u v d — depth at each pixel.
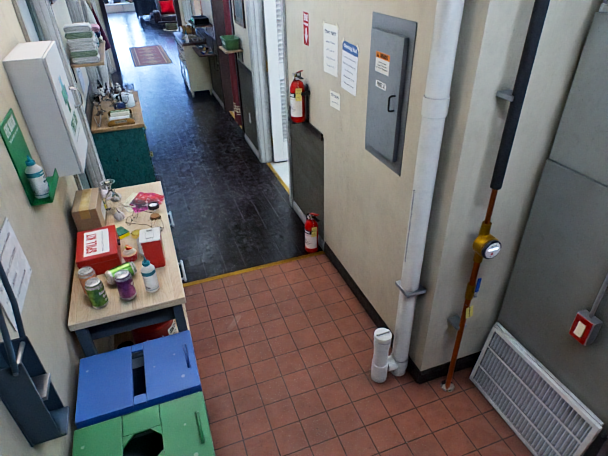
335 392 2.459
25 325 1.340
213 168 4.970
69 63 3.270
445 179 1.855
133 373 1.849
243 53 4.803
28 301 1.408
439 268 2.044
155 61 9.624
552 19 1.554
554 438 2.027
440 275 2.073
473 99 1.615
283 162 5.055
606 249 1.662
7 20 1.930
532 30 1.450
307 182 3.635
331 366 2.610
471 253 2.067
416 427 2.273
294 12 3.101
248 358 2.677
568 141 1.726
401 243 2.335
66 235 2.086
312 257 3.516
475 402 2.386
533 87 1.682
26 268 1.443
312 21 2.834
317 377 2.547
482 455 2.144
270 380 2.538
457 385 2.478
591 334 1.759
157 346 1.783
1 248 1.277
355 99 2.489
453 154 1.771
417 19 1.810
